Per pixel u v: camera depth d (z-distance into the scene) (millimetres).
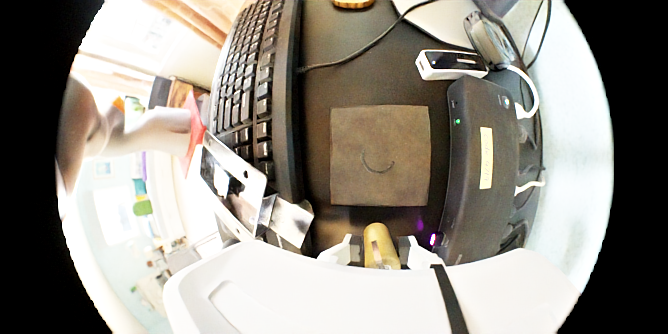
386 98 110
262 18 108
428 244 106
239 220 102
